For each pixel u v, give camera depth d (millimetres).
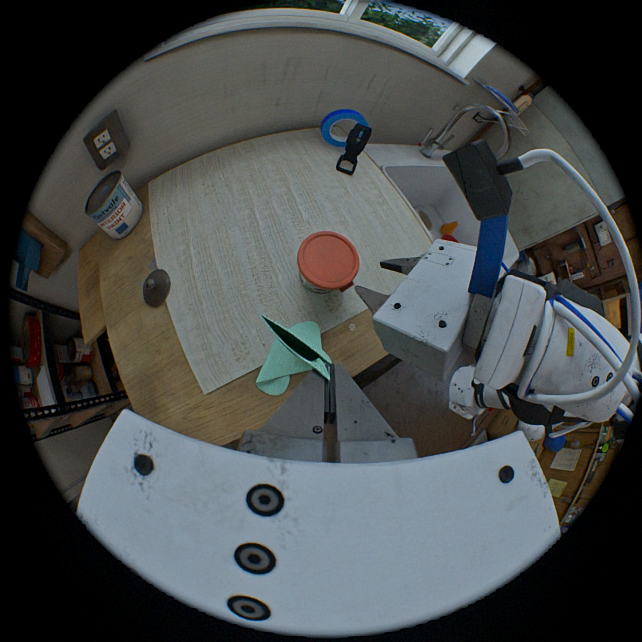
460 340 150
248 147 377
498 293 131
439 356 139
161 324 289
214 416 289
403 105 416
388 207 433
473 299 145
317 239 300
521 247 782
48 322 202
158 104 135
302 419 73
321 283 288
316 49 161
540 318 91
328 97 339
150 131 186
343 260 304
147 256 294
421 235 442
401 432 549
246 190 359
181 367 288
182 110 194
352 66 234
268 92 264
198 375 292
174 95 141
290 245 362
